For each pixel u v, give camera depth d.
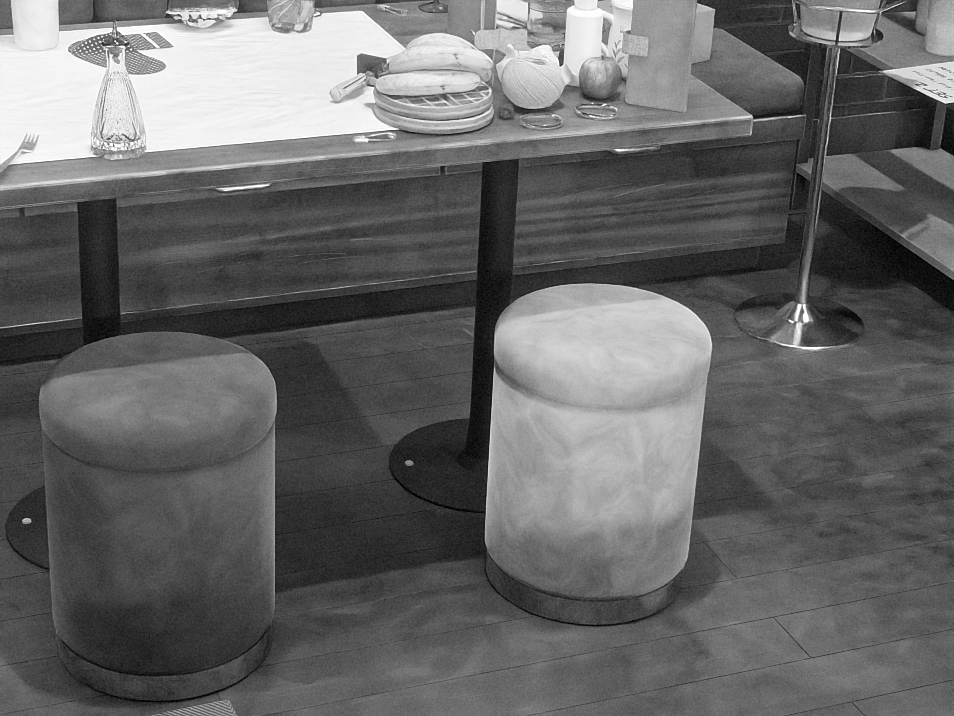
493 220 3.323
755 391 3.867
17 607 3.088
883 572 3.291
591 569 3.062
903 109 5.064
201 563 2.799
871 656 3.069
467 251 4.065
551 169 4.056
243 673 2.939
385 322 4.076
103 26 3.295
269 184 3.769
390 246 3.994
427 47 2.891
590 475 2.990
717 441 3.676
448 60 2.896
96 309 3.122
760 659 3.049
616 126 2.960
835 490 3.531
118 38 2.697
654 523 3.056
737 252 4.379
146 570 2.782
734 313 4.173
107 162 2.735
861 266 4.447
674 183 4.181
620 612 3.109
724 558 3.309
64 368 2.839
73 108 2.922
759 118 4.157
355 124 2.912
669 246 4.244
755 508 3.462
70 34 3.242
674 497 3.064
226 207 3.825
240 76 3.087
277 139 2.841
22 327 3.775
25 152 2.751
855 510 3.470
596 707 2.920
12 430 3.597
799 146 4.656
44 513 3.328
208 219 3.822
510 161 3.280
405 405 3.751
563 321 3.049
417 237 4.008
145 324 3.923
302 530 3.330
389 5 3.476
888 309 4.243
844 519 3.441
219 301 3.907
